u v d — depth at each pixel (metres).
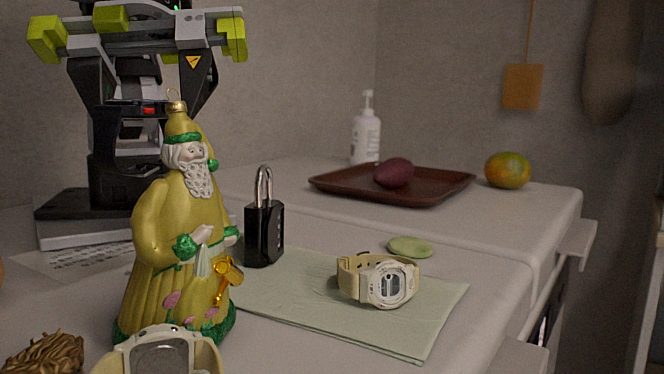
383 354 0.319
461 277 0.452
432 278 0.440
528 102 1.414
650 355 1.348
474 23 1.496
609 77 1.244
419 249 0.499
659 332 1.327
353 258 0.425
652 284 0.960
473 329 0.357
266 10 1.192
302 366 0.302
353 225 0.603
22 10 0.736
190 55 0.378
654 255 0.971
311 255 0.487
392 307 0.374
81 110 0.836
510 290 0.433
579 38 1.349
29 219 0.580
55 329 0.335
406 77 1.646
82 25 0.386
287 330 0.345
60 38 0.376
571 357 1.499
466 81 1.538
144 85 0.549
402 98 1.666
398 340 0.330
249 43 1.159
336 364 0.305
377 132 1.005
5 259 0.455
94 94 0.368
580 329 1.471
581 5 1.334
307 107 1.397
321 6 1.383
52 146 0.803
